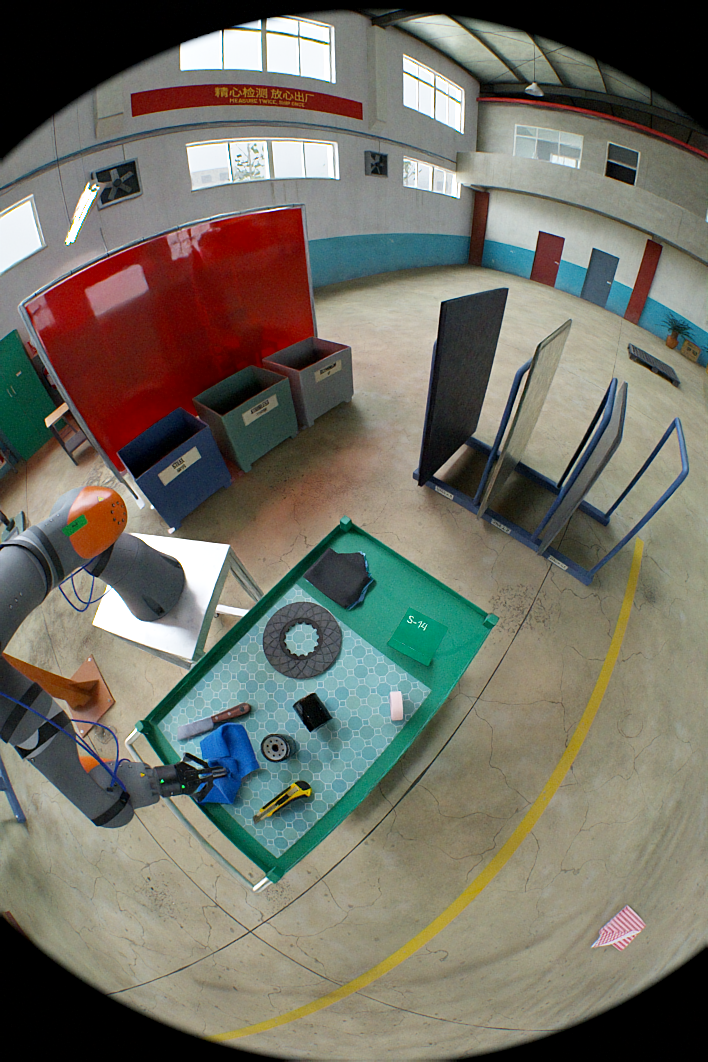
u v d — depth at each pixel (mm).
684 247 3009
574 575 1717
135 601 735
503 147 4332
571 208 5068
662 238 3359
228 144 2055
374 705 705
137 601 737
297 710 647
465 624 819
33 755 225
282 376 2045
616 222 4461
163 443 1959
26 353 2029
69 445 2432
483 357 1697
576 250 6212
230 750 621
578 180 3572
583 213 4956
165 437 1947
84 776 284
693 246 2761
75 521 461
